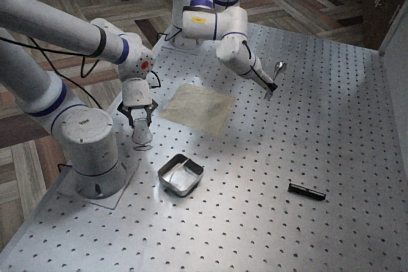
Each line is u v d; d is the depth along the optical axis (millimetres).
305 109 1624
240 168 1334
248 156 1382
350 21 4024
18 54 892
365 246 1149
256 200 1237
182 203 1199
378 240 1170
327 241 1149
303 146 1451
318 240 1149
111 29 1073
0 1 664
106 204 1155
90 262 1026
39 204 1148
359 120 1604
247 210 1204
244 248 1104
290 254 1104
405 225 1223
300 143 1461
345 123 1580
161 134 1421
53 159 2217
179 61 1802
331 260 1103
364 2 4025
